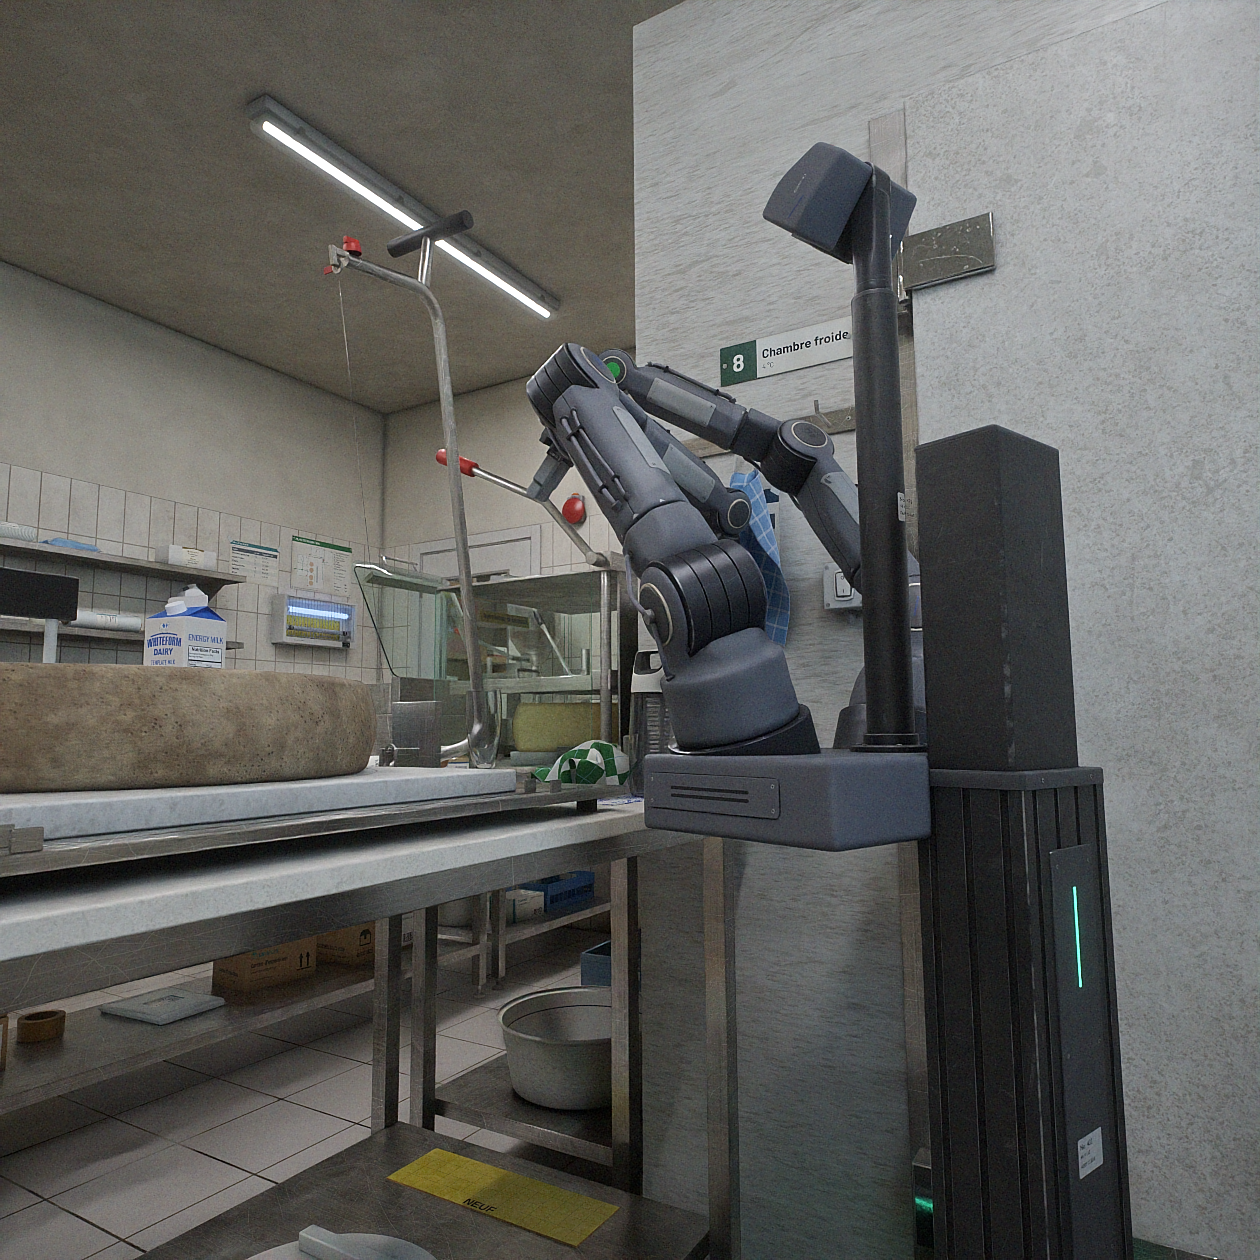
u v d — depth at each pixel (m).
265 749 0.852
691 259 1.728
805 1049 1.473
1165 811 1.155
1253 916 1.097
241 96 2.739
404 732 1.435
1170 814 1.152
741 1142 1.516
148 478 4.168
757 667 0.885
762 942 1.528
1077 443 1.250
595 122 2.869
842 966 1.453
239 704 0.833
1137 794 1.174
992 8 1.464
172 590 4.236
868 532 0.986
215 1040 2.391
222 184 3.178
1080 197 1.277
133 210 3.332
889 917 1.420
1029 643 0.835
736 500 1.249
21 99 2.744
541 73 2.653
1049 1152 0.747
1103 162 1.265
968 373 1.338
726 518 1.249
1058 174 1.295
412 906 0.859
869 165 1.028
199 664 1.347
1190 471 1.175
